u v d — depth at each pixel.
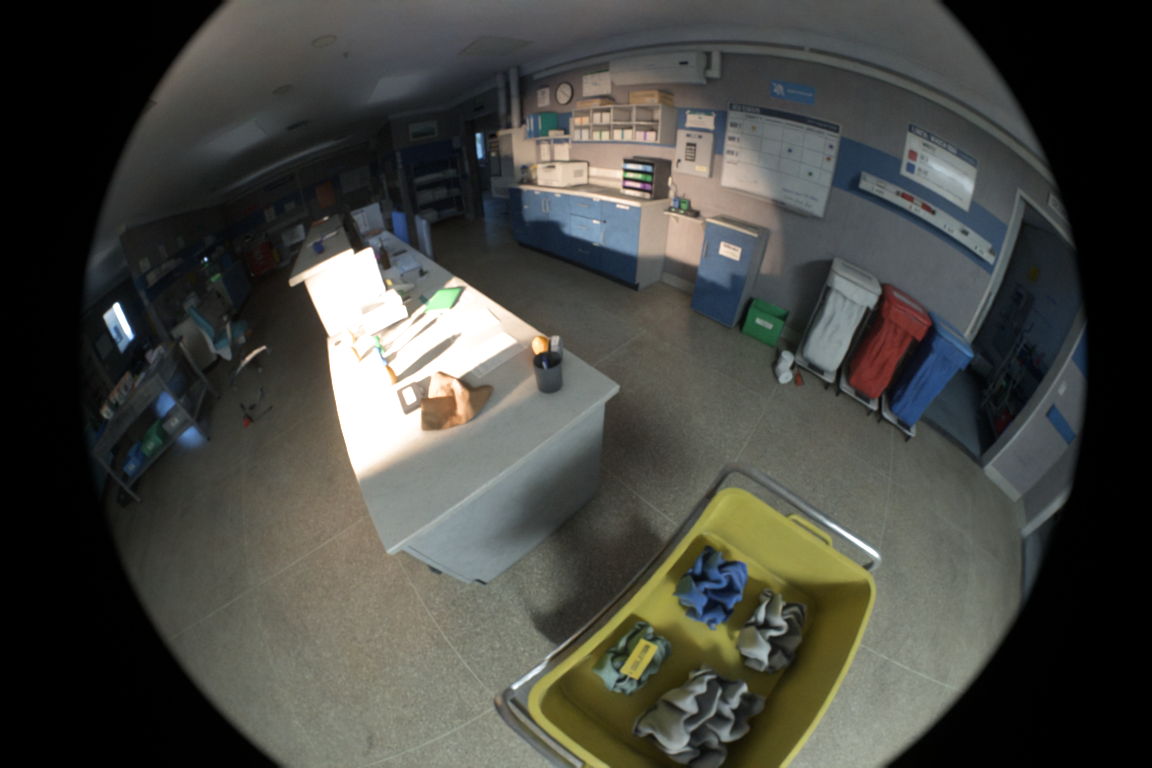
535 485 0.864
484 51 1.914
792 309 2.202
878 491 1.140
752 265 2.055
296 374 1.987
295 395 1.788
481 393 0.828
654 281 3.049
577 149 3.008
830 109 1.133
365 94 2.142
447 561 0.712
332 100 1.828
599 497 1.351
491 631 0.846
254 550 0.795
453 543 0.692
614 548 1.153
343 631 0.681
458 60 2.028
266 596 0.631
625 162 2.412
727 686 0.254
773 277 2.214
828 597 0.336
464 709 0.551
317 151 4.261
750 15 0.897
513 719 0.211
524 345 1.046
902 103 0.675
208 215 2.381
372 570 0.960
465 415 0.785
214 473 1.044
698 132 1.930
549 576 1.054
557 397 0.862
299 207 4.863
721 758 0.130
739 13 0.918
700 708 0.228
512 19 1.301
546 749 0.172
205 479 0.968
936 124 0.547
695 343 2.269
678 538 0.543
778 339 2.323
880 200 1.217
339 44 0.827
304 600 0.721
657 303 2.737
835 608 0.303
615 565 1.092
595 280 3.102
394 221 2.382
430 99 3.508
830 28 0.627
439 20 1.064
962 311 0.951
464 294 1.361
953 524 0.735
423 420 0.748
